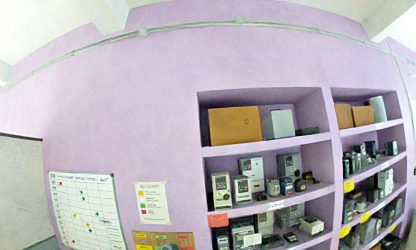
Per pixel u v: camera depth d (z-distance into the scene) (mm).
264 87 1078
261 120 1548
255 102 1448
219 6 1196
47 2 659
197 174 963
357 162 1081
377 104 1223
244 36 1142
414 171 989
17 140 642
